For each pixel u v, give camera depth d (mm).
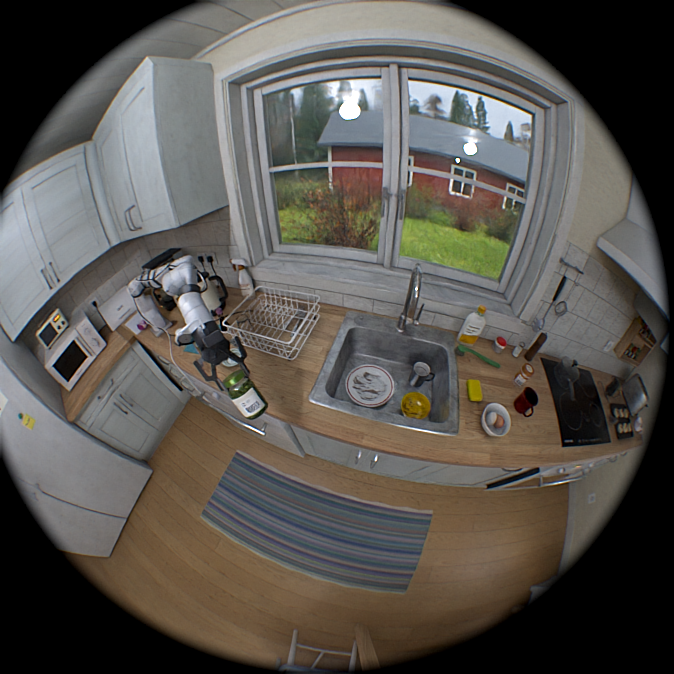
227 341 487
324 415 635
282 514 965
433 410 745
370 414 624
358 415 624
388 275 938
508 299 740
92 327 766
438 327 901
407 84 364
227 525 860
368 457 782
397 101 425
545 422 450
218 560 637
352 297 993
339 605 433
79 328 668
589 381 470
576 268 386
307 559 720
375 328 915
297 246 1072
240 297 1159
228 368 785
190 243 1131
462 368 719
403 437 556
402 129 519
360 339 972
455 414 581
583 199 223
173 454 1209
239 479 1135
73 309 771
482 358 714
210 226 987
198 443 1317
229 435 1396
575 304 467
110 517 482
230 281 1235
